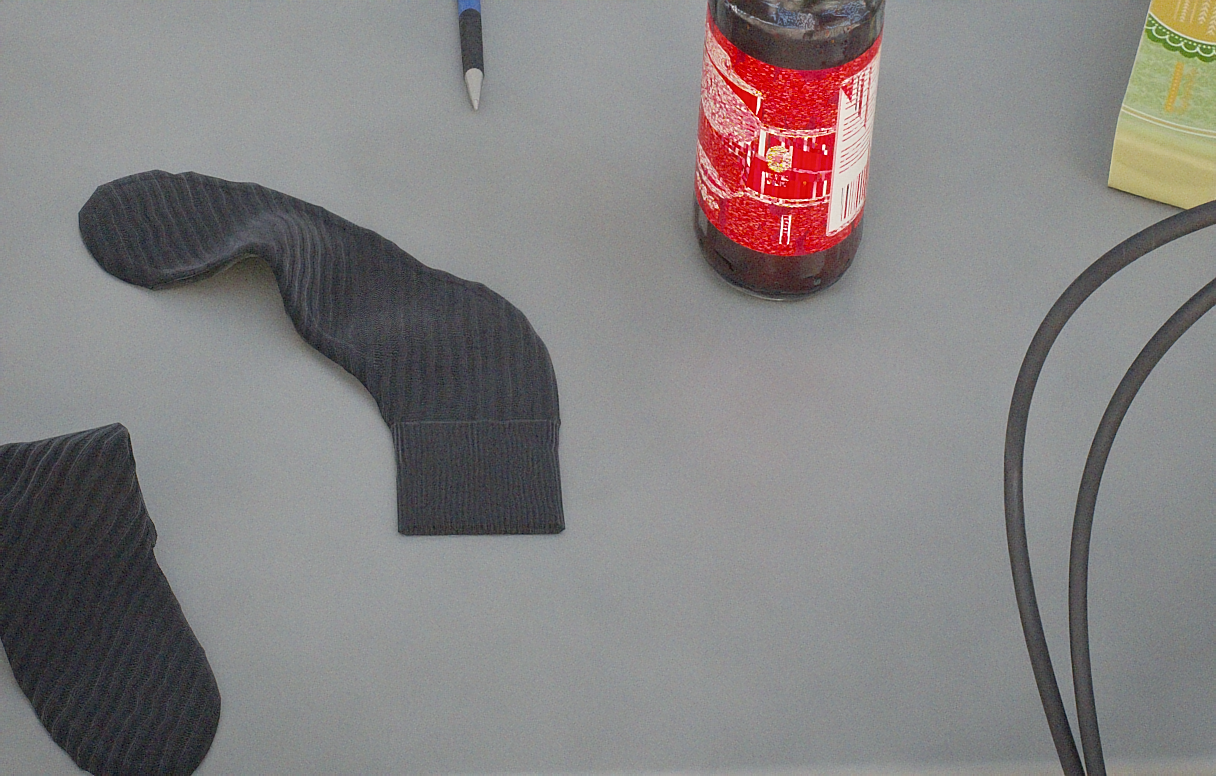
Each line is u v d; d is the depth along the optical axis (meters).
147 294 1.389
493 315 1.382
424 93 1.485
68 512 1.262
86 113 1.464
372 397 1.355
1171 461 1.356
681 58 1.512
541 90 1.491
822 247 1.390
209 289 1.393
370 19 1.518
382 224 1.426
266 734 1.234
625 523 1.316
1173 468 1.353
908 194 1.458
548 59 1.506
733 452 1.346
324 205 1.432
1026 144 1.485
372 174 1.447
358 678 1.255
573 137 1.471
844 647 1.278
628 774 1.232
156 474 1.320
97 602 1.262
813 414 1.363
